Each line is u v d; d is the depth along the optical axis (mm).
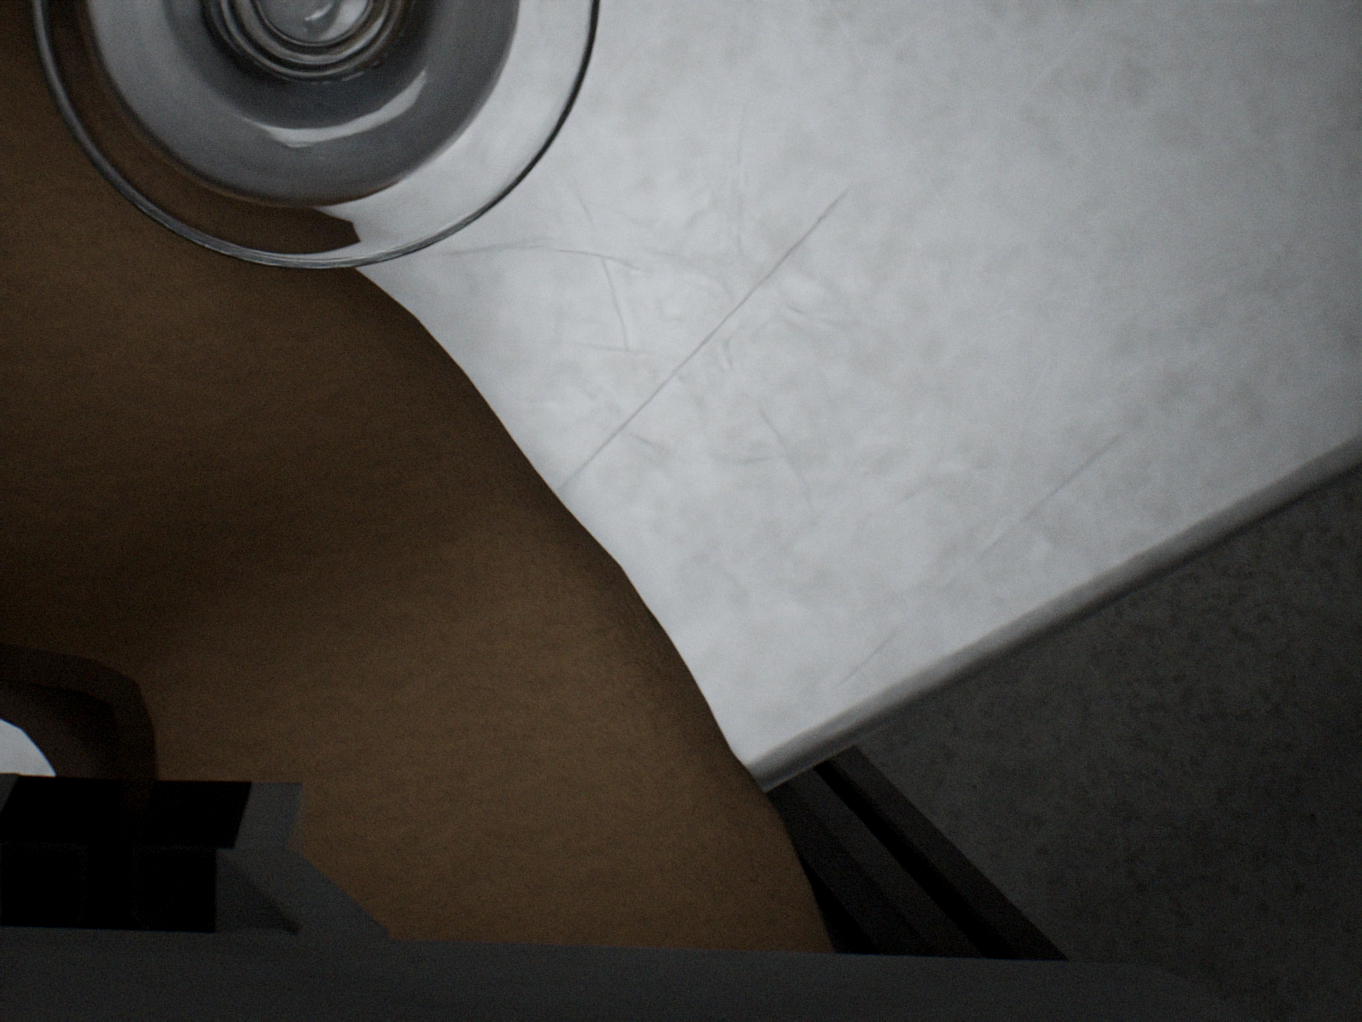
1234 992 1377
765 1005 216
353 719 338
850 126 416
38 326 303
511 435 407
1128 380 424
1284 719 1383
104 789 269
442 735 346
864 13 417
